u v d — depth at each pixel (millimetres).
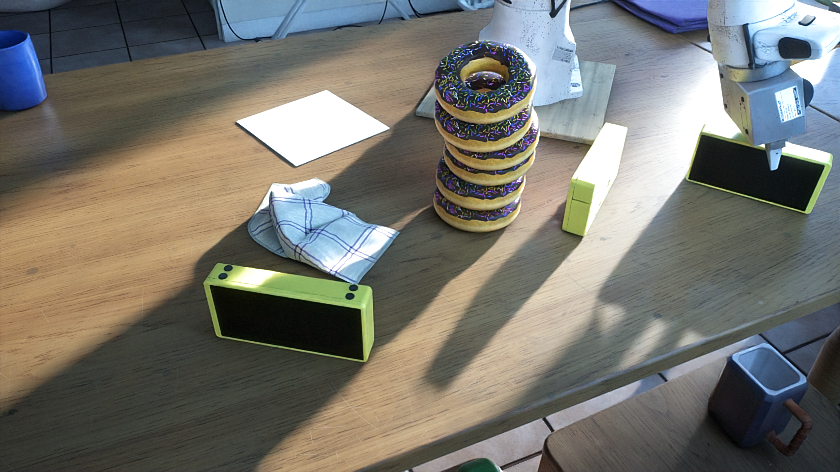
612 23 1324
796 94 730
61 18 3333
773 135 758
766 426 875
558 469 884
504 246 772
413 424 580
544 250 768
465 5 2757
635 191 864
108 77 1104
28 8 3362
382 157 920
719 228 805
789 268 749
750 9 696
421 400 600
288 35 3191
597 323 678
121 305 688
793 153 800
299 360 634
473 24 1308
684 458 896
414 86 1092
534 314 687
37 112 1008
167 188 855
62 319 671
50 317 673
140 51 3027
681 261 756
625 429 931
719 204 844
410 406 595
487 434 591
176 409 588
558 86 1024
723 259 759
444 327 671
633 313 690
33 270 728
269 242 770
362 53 1192
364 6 3295
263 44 1218
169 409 588
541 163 913
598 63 1150
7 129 967
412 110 1027
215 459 550
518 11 955
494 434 596
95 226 791
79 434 566
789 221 818
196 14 3393
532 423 1484
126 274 726
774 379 909
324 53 1190
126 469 541
